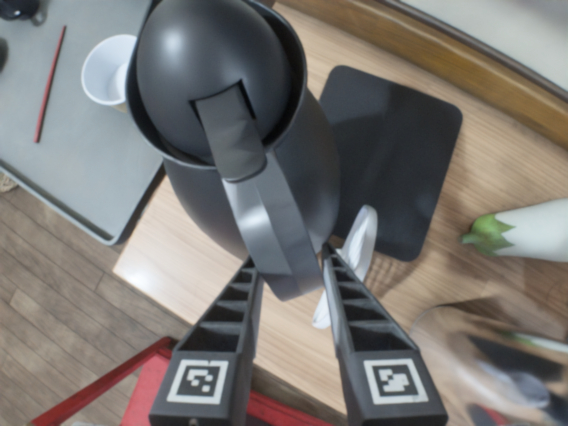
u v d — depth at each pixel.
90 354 1.230
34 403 1.218
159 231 0.400
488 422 0.183
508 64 0.331
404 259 0.374
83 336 1.240
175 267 0.393
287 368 0.371
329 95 0.404
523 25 0.283
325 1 0.380
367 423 0.073
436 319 0.322
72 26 0.520
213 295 0.386
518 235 0.321
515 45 0.310
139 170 0.478
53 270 1.282
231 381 0.085
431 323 0.323
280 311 0.379
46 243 1.298
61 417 0.583
